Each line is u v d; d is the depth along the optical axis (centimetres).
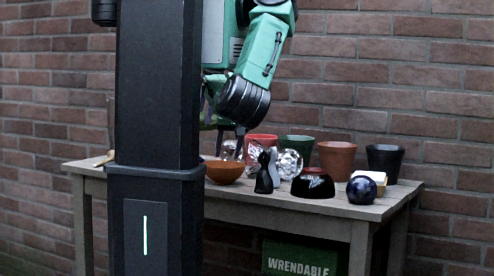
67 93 249.3
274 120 204.8
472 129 173.9
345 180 177.3
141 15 116.5
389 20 182.3
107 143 241.2
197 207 121.2
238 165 173.9
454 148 177.0
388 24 182.6
